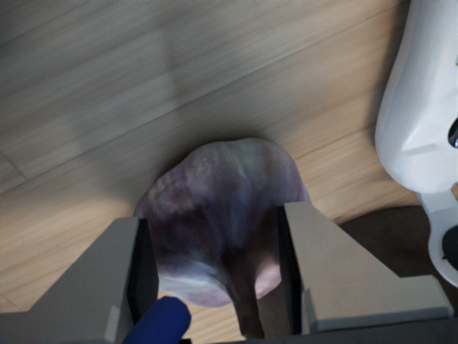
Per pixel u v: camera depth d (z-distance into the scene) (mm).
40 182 166
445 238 182
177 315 90
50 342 101
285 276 136
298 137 183
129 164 171
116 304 115
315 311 102
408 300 102
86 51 141
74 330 103
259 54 156
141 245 136
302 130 181
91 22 136
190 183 151
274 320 224
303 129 181
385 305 102
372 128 190
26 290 197
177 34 145
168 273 155
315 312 102
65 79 145
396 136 168
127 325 118
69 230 183
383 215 221
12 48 135
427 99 155
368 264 119
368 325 99
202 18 144
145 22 140
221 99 163
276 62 160
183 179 153
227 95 163
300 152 188
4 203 167
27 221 175
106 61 145
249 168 153
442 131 167
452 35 142
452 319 90
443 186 194
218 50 152
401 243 209
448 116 160
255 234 151
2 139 152
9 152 155
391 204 223
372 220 219
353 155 196
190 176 153
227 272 147
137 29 141
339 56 165
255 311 137
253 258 151
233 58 155
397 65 163
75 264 129
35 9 130
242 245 150
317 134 184
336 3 152
